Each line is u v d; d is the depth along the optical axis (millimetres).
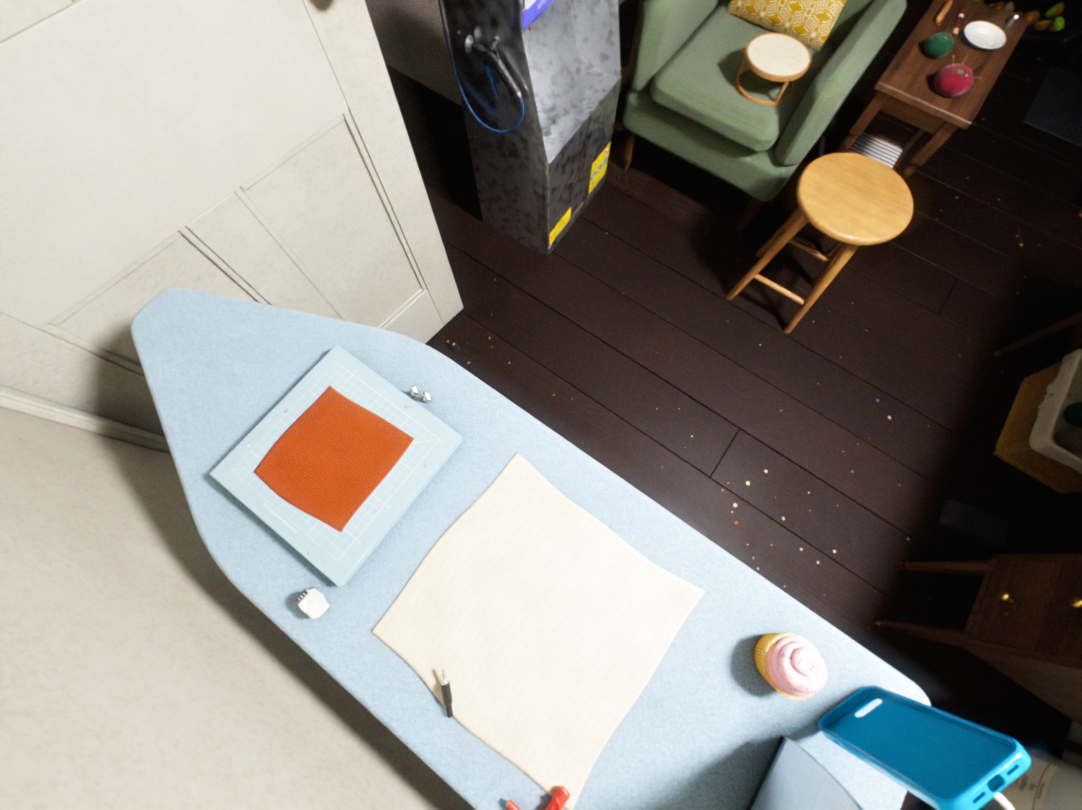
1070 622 838
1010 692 1242
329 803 412
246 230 815
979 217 1774
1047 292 1663
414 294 1348
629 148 1735
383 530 505
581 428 1481
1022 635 899
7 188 549
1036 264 1703
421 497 534
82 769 299
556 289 1653
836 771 449
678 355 1569
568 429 1480
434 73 2008
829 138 1904
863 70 1256
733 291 1601
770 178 1462
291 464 527
